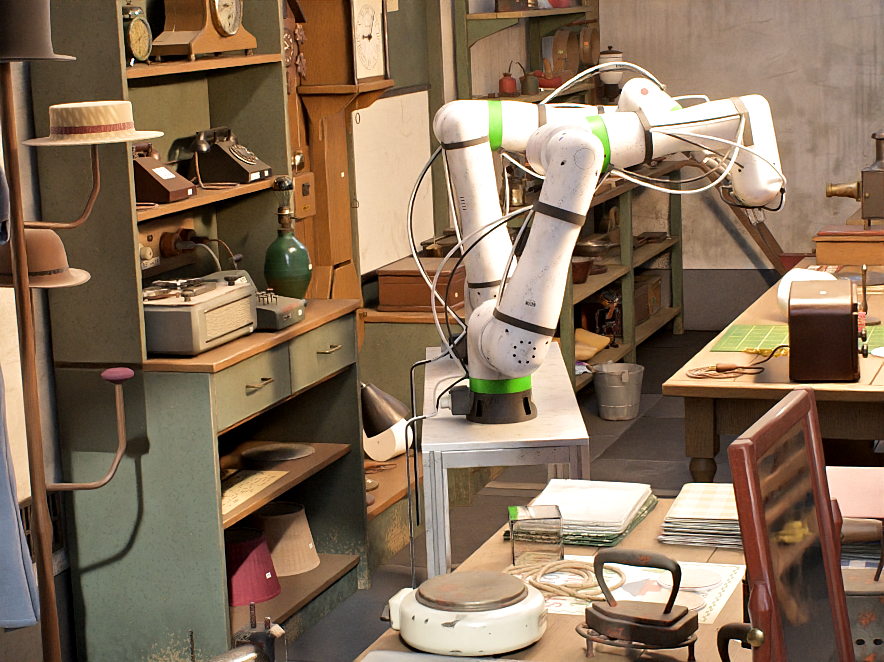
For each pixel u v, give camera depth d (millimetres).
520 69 8123
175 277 5147
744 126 4125
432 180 7028
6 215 3608
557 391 4424
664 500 3339
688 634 2545
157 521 4575
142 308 4505
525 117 4674
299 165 5750
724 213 9058
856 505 2976
